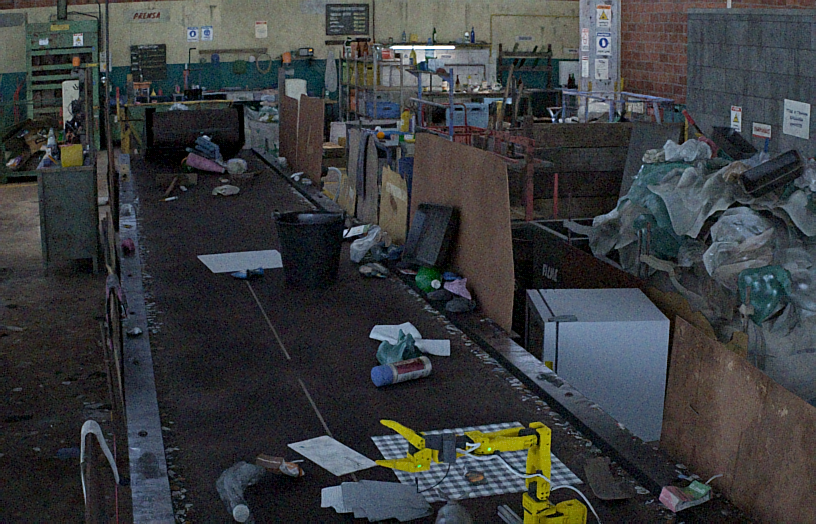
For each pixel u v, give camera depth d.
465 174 3.976
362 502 2.247
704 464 2.325
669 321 3.686
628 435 2.585
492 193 3.697
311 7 18.387
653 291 4.103
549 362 3.721
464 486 2.390
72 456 4.636
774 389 2.067
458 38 19.041
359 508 2.240
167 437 2.667
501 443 1.946
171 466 2.483
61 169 8.009
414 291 4.181
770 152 7.864
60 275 8.204
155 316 3.815
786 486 2.007
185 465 2.496
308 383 3.105
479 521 2.212
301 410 2.882
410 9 18.848
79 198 8.112
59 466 4.522
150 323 3.728
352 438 2.684
